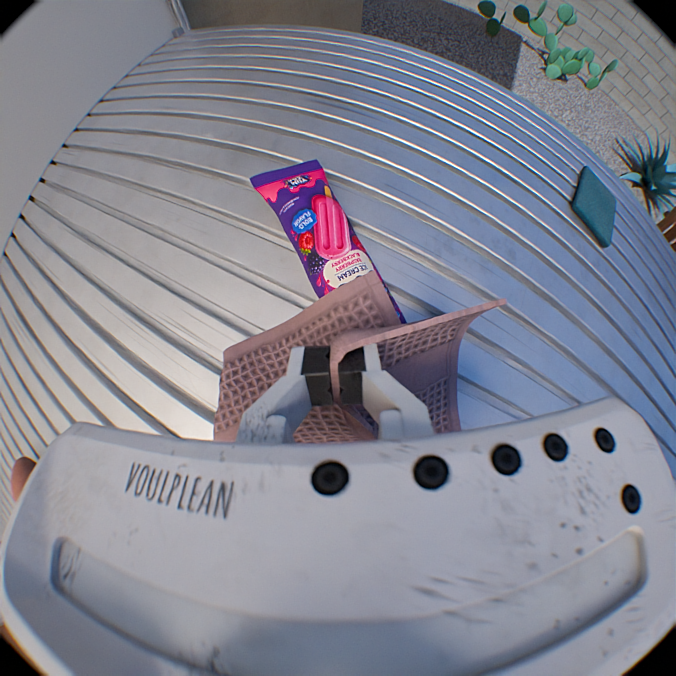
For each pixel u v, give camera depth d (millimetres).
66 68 123
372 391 83
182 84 220
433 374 159
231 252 193
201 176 201
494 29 1156
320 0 513
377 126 205
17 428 176
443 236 194
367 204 196
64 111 179
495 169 208
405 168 200
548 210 198
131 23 149
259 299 189
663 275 194
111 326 188
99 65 172
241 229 195
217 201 198
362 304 151
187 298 202
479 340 198
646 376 181
